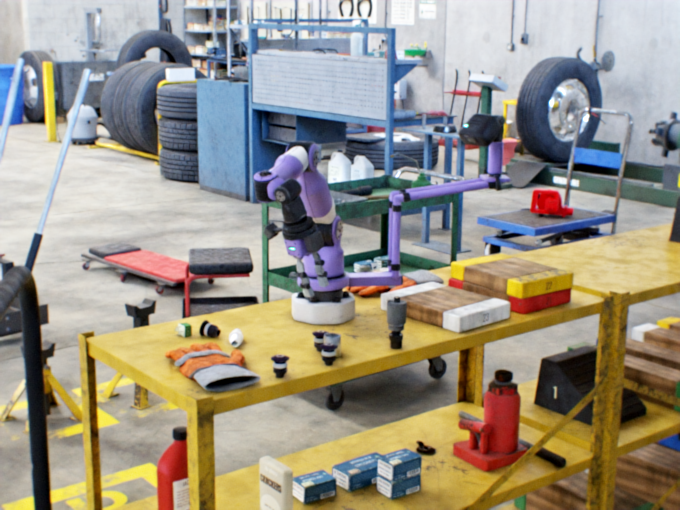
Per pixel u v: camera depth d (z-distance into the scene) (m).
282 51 8.570
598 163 7.216
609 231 7.991
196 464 1.951
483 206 8.944
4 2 23.546
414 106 13.488
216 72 16.198
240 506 2.441
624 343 2.708
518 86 12.071
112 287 6.291
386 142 7.494
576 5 11.272
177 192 9.474
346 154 11.134
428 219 7.470
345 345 2.265
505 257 2.725
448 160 7.867
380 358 2.190
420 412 4.401
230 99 9.005
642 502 3.048
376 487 2.521
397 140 10.995
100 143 12.248
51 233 7.746
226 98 9.052
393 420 4.313
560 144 10.121
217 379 1.976
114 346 2.244
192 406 1.932
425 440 2.821
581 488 3.133
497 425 2.661
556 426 2.602
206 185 9.517
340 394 4.403
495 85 9.700
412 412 4.400
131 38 13.389
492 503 2.510
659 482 3.305
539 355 5.134
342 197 4.478
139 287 6.296
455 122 12.950
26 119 15.261
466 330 2.372
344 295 2.465
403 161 10.783
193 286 6.330
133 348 2.232
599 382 2.674
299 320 2.429
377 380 4.772
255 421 4.290
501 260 2.694
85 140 12.490
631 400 3.008
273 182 2.054
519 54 11.992
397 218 2.447
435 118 7.693
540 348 5.239
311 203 2.325
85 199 9.097
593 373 3.025
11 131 13.830
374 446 2.780
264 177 2.059
